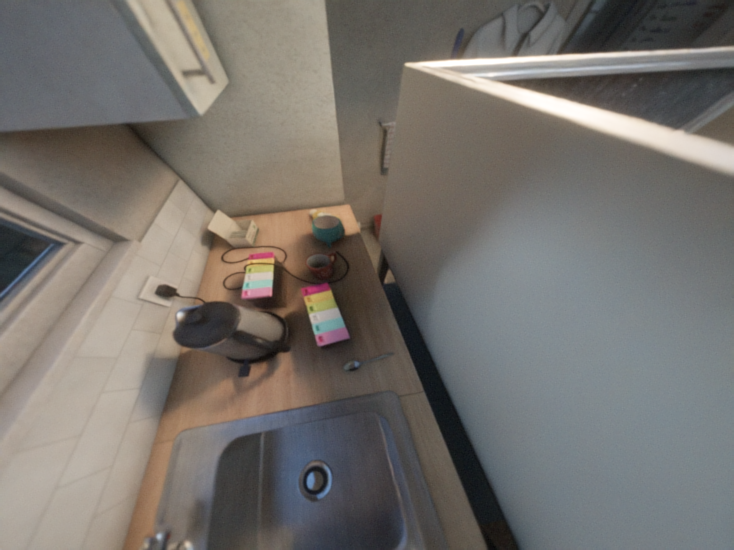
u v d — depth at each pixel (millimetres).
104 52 241
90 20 220
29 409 274
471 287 332
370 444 529
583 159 158
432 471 384
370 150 1368
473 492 786
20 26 216
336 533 438
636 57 398
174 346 521
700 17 1241
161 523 349
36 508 263
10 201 334
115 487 343
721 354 118
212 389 478
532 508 313
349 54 928
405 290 687
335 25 843
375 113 1168
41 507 267
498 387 325
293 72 512
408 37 909
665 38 1370
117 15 220
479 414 403
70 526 287
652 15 1397
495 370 322
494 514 750
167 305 520
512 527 382
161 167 640
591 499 217
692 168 113
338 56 928
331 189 867
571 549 258
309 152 705
